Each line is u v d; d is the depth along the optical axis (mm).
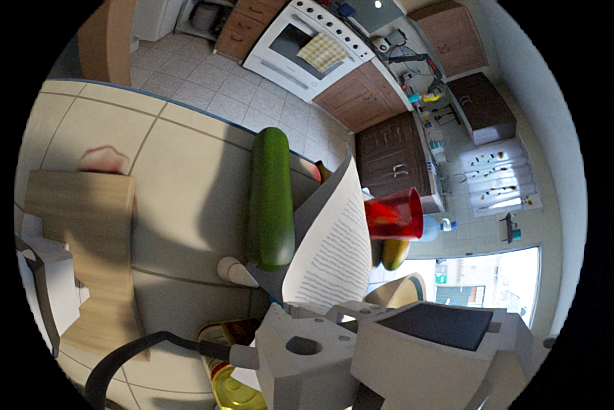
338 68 1122
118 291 76
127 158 105
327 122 1821
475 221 1147
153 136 123
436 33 603
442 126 1576
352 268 167
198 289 137
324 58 1001
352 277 165
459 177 1365
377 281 324
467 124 1171
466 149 1301
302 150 1514
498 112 729
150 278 110
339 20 699
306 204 215
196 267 140
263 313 172
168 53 759
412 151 1391
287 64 1138
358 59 992
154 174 124
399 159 1500
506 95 673
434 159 1525
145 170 118
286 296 136
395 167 1482
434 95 1048
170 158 135
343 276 163
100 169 85
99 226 74
